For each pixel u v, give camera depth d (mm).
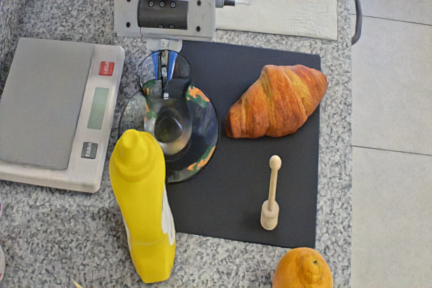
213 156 792
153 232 613
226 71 864
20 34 924
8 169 771
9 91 825
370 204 1713
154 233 614
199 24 769
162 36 789
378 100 1904
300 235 726
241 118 789
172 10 759
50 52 858
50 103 811
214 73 863
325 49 880
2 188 783
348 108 824
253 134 790
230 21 911
